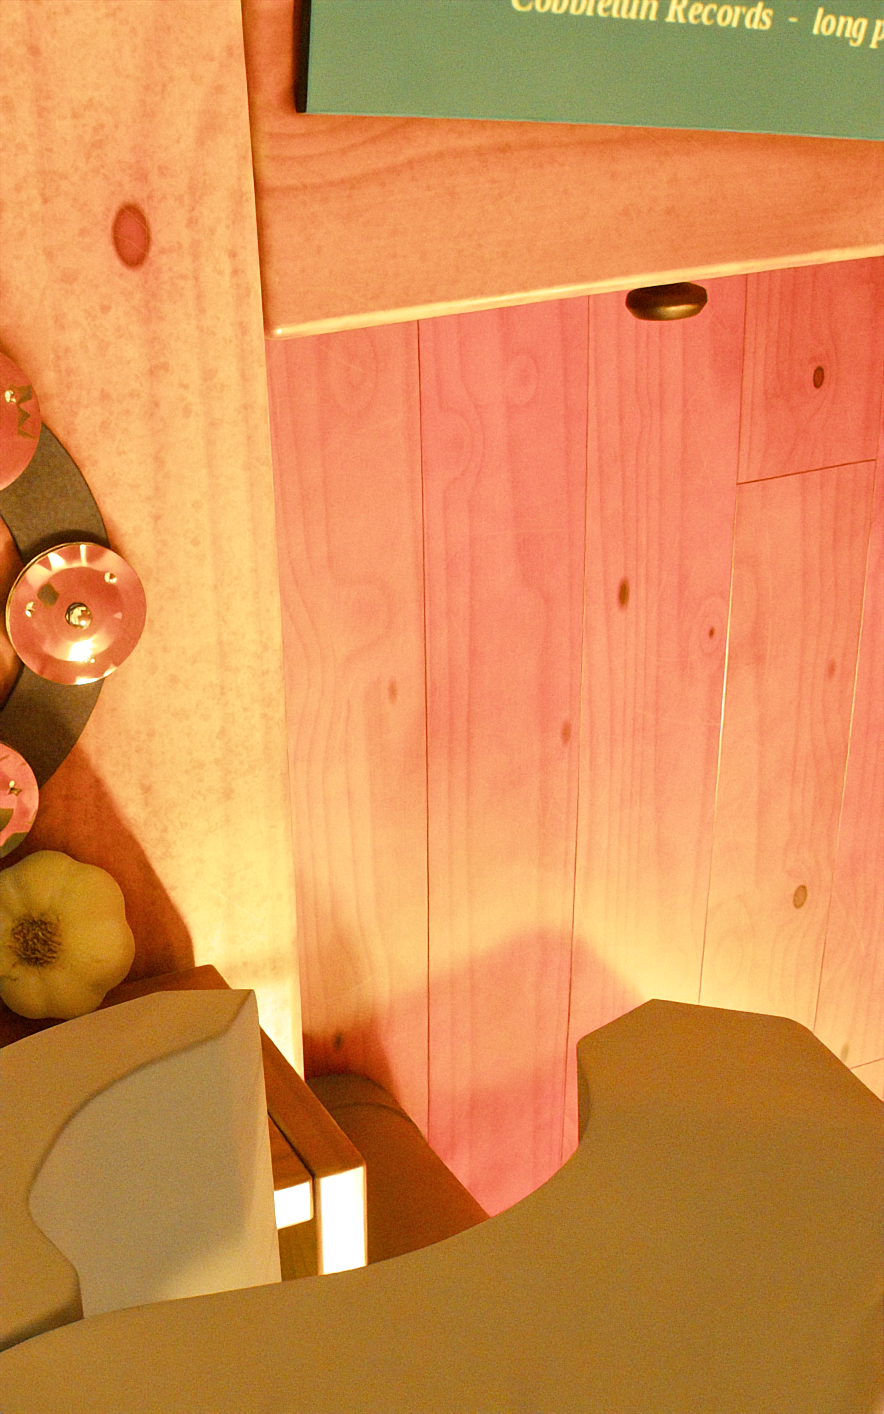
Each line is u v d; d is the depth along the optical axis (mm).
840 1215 92
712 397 1285
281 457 1209
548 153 456
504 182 457
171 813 453
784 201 482
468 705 1340
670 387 1272
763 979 1562
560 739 1379
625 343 1245
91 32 365
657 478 1302
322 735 1314
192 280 395
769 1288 86
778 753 1452
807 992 1586
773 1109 111
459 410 1231
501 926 1444
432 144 447
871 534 1383
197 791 453
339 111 429
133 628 420
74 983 421
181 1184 141
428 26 426
